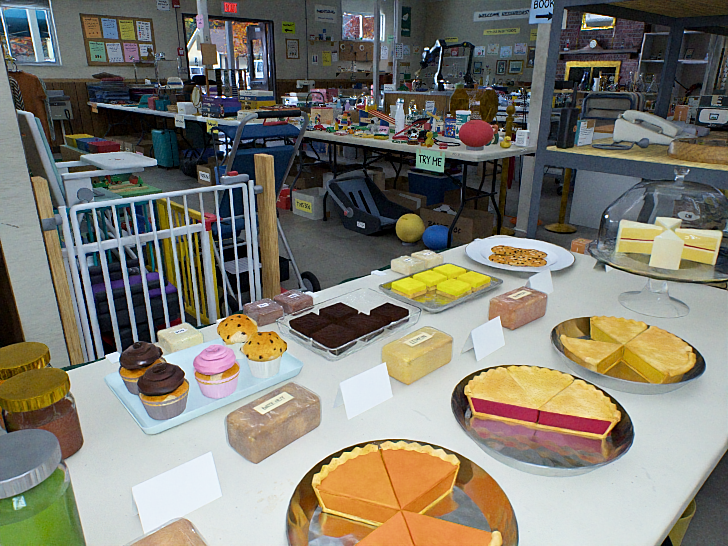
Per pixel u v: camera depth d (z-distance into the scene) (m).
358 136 3.939
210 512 0.572
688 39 8.764
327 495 0.559
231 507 0.579
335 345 0.878
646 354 0.833
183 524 0.469
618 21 9.254
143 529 0.542
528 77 11.024
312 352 0.901
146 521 0.544
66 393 0.630
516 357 0.891
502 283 1.169
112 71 8.376
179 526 0.466
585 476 0.628
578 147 1.604
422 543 0.494
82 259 1.845
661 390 0.778
